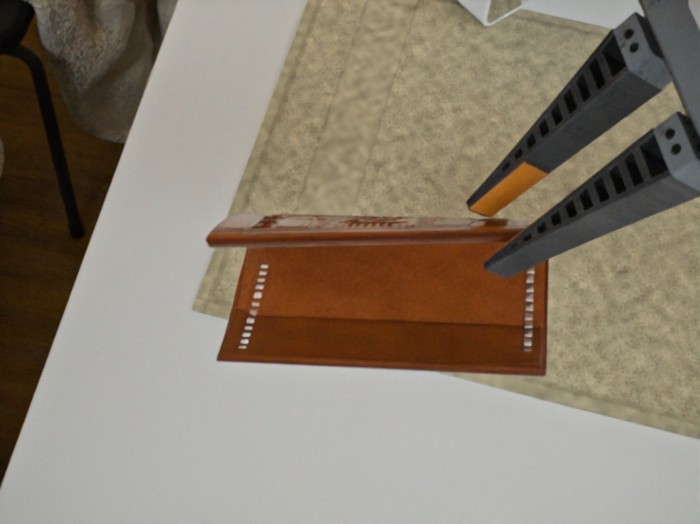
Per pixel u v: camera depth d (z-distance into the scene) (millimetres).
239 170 923
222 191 912
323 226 569
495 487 799
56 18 1609
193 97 958
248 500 788
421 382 837
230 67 975
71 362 835
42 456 799
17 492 786
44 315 1836
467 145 938
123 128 1936
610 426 825
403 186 916
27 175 1966
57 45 1645
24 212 1929
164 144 933
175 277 873
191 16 1001
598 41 997
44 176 1966
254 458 804
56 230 1914
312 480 797
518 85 970
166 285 869
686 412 827
